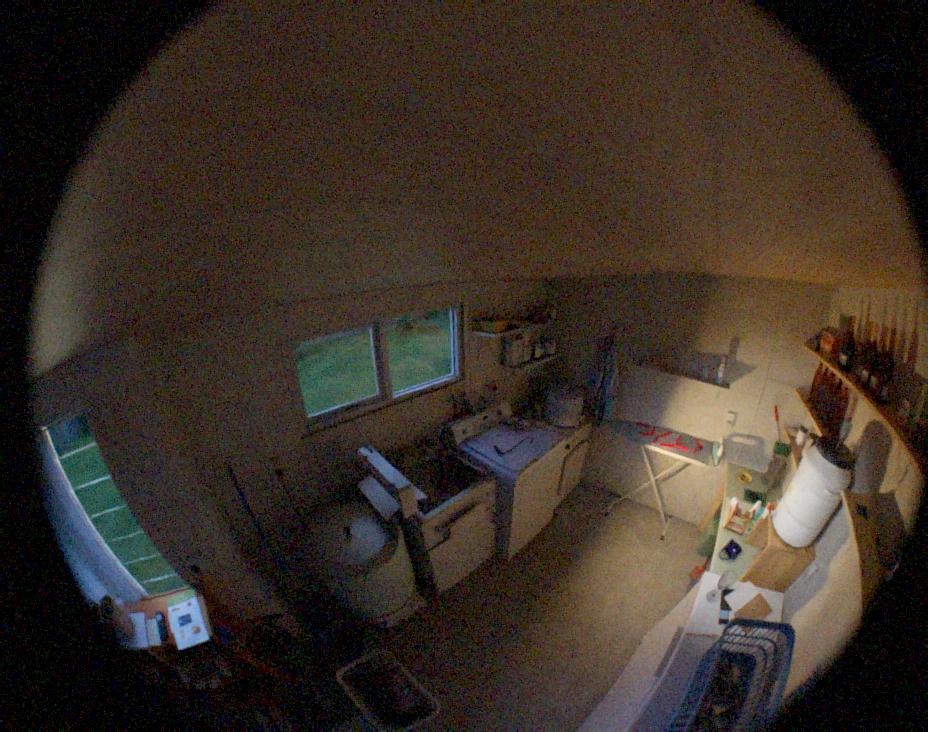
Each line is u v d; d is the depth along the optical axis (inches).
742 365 61.51
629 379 89.99
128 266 4.53
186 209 4.31
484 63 3.02
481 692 36.23
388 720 24.30
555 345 104.44
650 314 79.86
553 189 10.13
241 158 3.75
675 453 69.79
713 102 2.79
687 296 69.94
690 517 79.60
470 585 68.10
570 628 52.35
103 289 4.12
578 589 64.26
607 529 85.19
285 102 2.74
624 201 11.21
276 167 4.86
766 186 5.63
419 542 56.75
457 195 10.27
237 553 33.09
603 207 12.46
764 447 58.19
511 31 2.18
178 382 31.15
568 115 4.76
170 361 29.42
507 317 91.58
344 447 60.32
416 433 75.28
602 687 33.42
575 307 98.14
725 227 12.96
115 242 2.75
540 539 84.35
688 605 31.02
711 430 71.75
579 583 66.24
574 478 99.19
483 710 31.25
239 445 41.92
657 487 88.61
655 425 86.09
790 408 50.69
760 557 27.51
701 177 6.91
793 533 23.24
